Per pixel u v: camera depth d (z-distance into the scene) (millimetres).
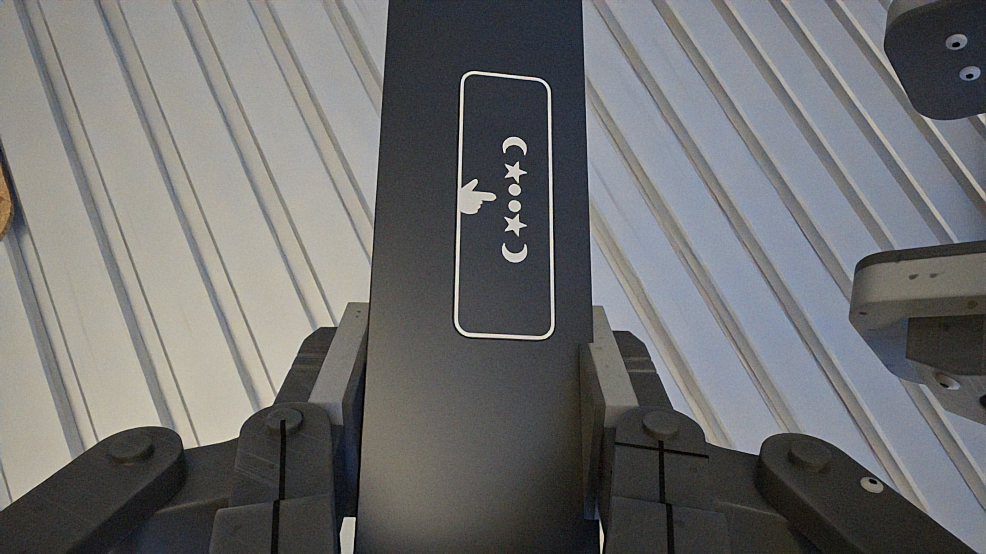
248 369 297
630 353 125
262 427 94
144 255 296
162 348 285
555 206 126
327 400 102
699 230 338
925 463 313
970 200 367
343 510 104
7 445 263
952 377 72
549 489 111
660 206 346
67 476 84
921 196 366
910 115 391
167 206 304
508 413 114
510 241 123
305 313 297
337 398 102
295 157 321
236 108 339
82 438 279
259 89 331
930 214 365
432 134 126
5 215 290
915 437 317
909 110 390
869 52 399
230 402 280
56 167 303
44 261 289
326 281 303
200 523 89
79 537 75
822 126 370
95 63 323
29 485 260
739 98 369
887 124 377
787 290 335
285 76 349
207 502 88
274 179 316
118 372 278
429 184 123
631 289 335
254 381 296
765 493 90
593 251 326
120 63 326
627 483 85
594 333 123
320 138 340
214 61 346
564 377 117
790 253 341
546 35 136
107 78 322
